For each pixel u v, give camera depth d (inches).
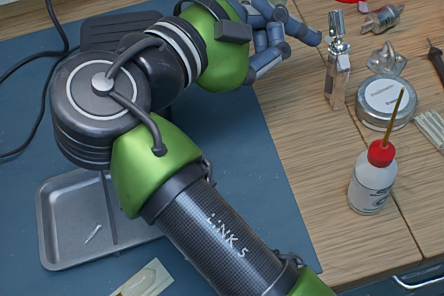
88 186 21.02
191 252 12.95
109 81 12.65
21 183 21.60
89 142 12.86
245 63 16.36
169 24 15.02
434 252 17.98
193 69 15.16
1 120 23.70
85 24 22.90
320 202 19.56
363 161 16.62
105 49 22.29
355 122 21.50
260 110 22.19
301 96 22.49
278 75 23.31
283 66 23.57
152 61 13.74
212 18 15.64
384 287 26.57
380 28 23.27
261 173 20.45
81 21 26.84
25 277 19.21
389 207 19.10
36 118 23.50
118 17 22.83
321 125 21.51
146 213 13.10
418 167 19.87
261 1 17.32
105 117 12.65
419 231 18.45
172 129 13.35
